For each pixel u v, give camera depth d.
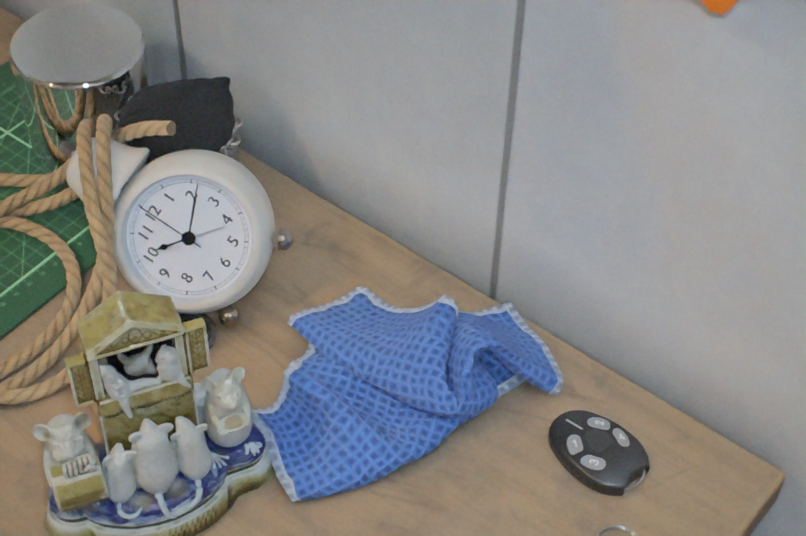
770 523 0.821
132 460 0.702
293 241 0.871
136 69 0.862
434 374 0.752
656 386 0.815
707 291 0.742
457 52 0.759
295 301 0.839
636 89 0.692
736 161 0.678
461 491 0.753
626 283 0.780
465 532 0.736
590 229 0.773
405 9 0.765
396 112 0.822
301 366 0.757
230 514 0.741
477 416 0.786
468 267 0.864
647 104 0.693
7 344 0.813
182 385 0.686
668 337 0.783
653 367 0.807
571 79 0.716
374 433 0.747
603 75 0.701
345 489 0.743
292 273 0.853
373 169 0.868
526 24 0.714
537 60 0.724
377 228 0.902
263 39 0.863
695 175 0.700
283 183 0.904
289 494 0.736
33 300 0.831
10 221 0.863
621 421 0.785
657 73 0.677
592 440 0.761
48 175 0.884
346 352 0.786
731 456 0.771
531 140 0.762
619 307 0.795
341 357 0.786
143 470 0.698
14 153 0.913
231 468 0.735
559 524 0.741
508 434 0.778
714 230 0.714
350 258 0.862
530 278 0.832
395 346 0.776
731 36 0.637
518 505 0.748
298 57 0.851
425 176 0.839
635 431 0.781
